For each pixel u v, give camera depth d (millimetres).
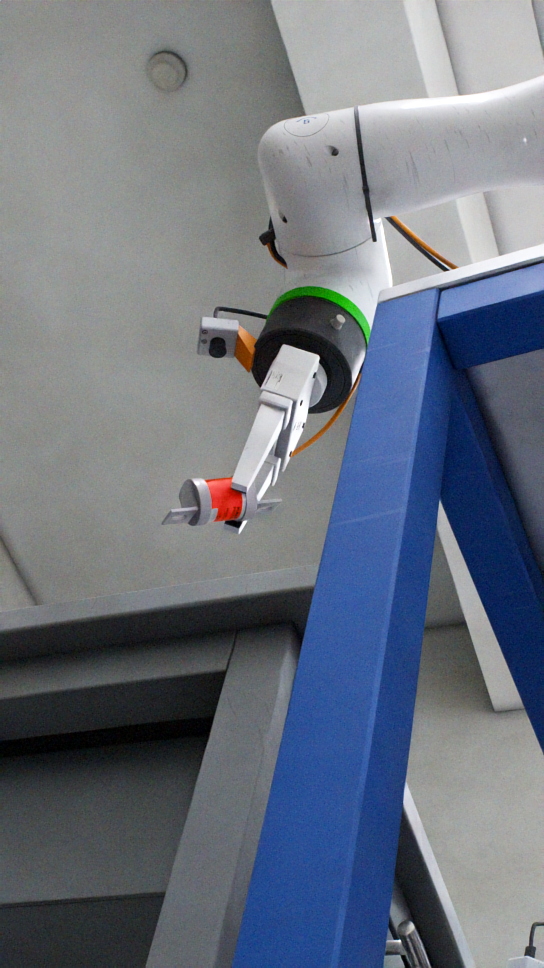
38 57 3866
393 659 543
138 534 4835
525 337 733
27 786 955
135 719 944
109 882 859
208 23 3734
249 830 788
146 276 4223
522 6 3578
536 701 885
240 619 929
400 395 683
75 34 3810
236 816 794
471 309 730
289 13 3230
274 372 1242
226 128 3902
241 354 1325
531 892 3850
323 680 534
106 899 853
